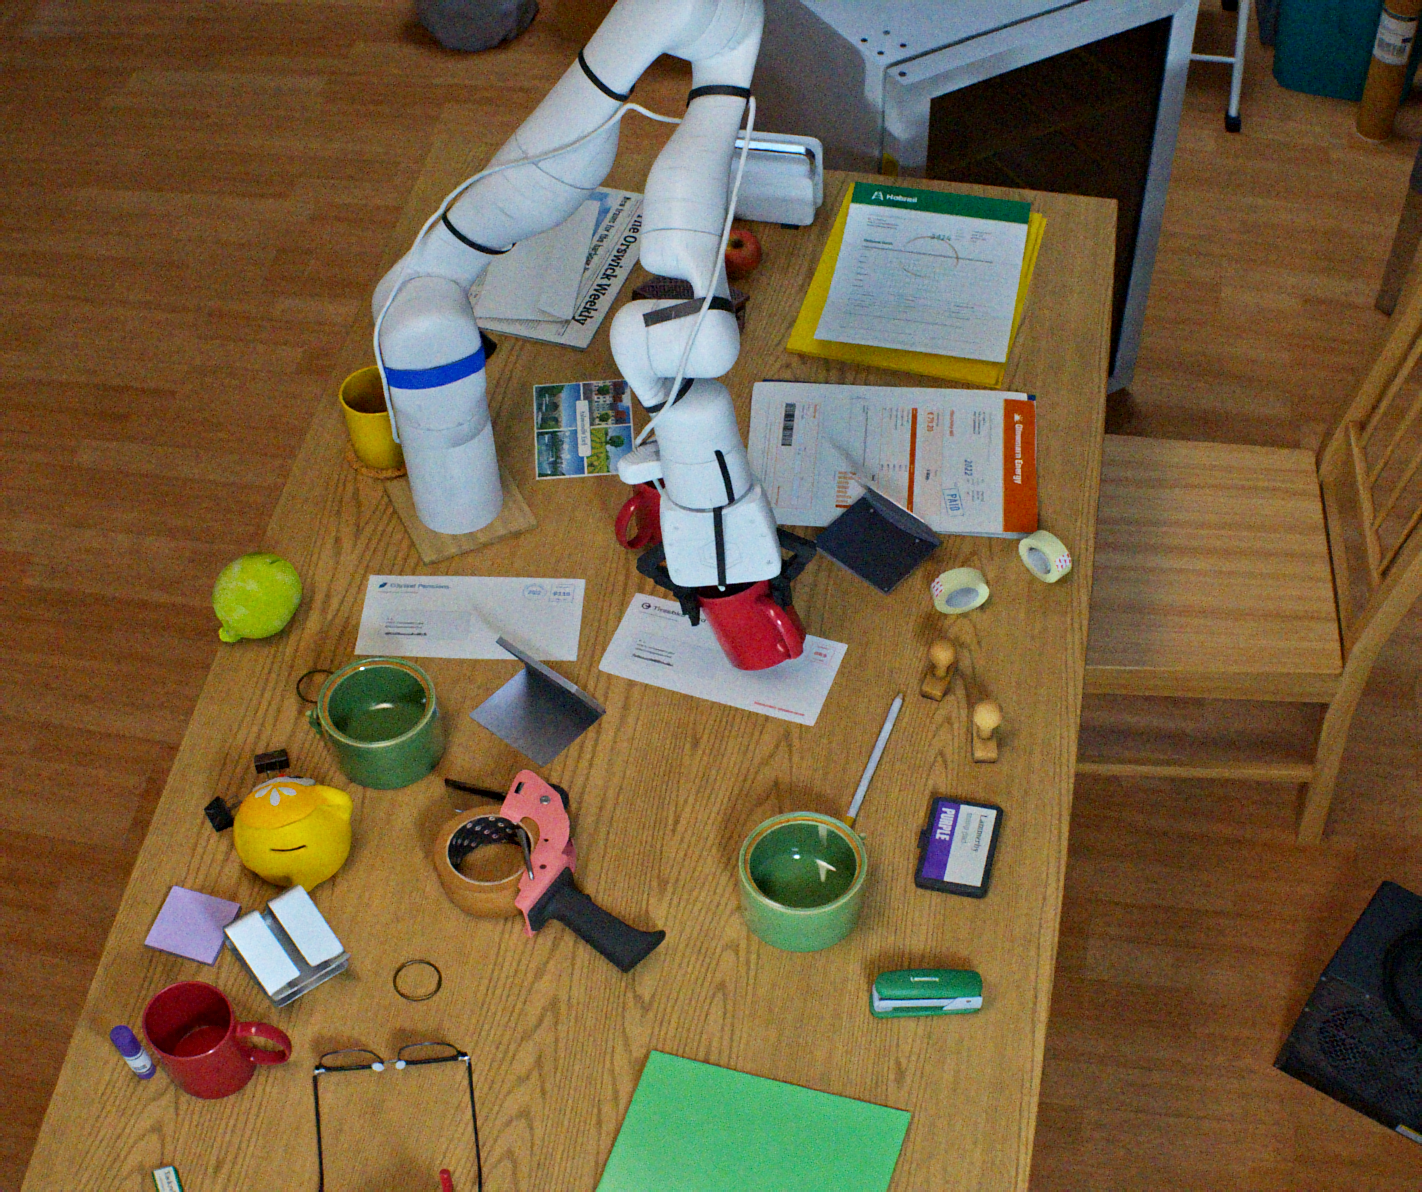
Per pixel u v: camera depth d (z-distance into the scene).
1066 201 2.494
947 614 2.090
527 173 1.816
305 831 1.839
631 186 2.525
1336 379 3.303
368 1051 1.752
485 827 1.900
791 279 2.410
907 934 1.858
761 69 2.778
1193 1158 2.455
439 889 1.898
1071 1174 2.449
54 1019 2.607
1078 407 2.270
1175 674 2.401
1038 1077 1.762
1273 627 2.427
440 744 1.975
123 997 1.826
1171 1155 2.459
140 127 3.803
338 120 3.788
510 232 1.874
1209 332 3.375
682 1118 1.735
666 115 3.766
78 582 3.084
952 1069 1.770
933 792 1.955
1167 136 2.829
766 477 2.202
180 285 3.505
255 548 3.119
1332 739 2.520
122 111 3.839
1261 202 3.589
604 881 1.901
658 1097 1.749
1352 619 2.457
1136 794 2.804
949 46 2.530
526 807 1.883
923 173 2.612
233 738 2.010
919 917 1.869
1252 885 2.705
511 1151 1.728
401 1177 1.712
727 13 1.719
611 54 1.745
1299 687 2.428
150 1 4.085
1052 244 2.443
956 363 2.308
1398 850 2.731
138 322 3.449
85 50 3.982
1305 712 2.883
